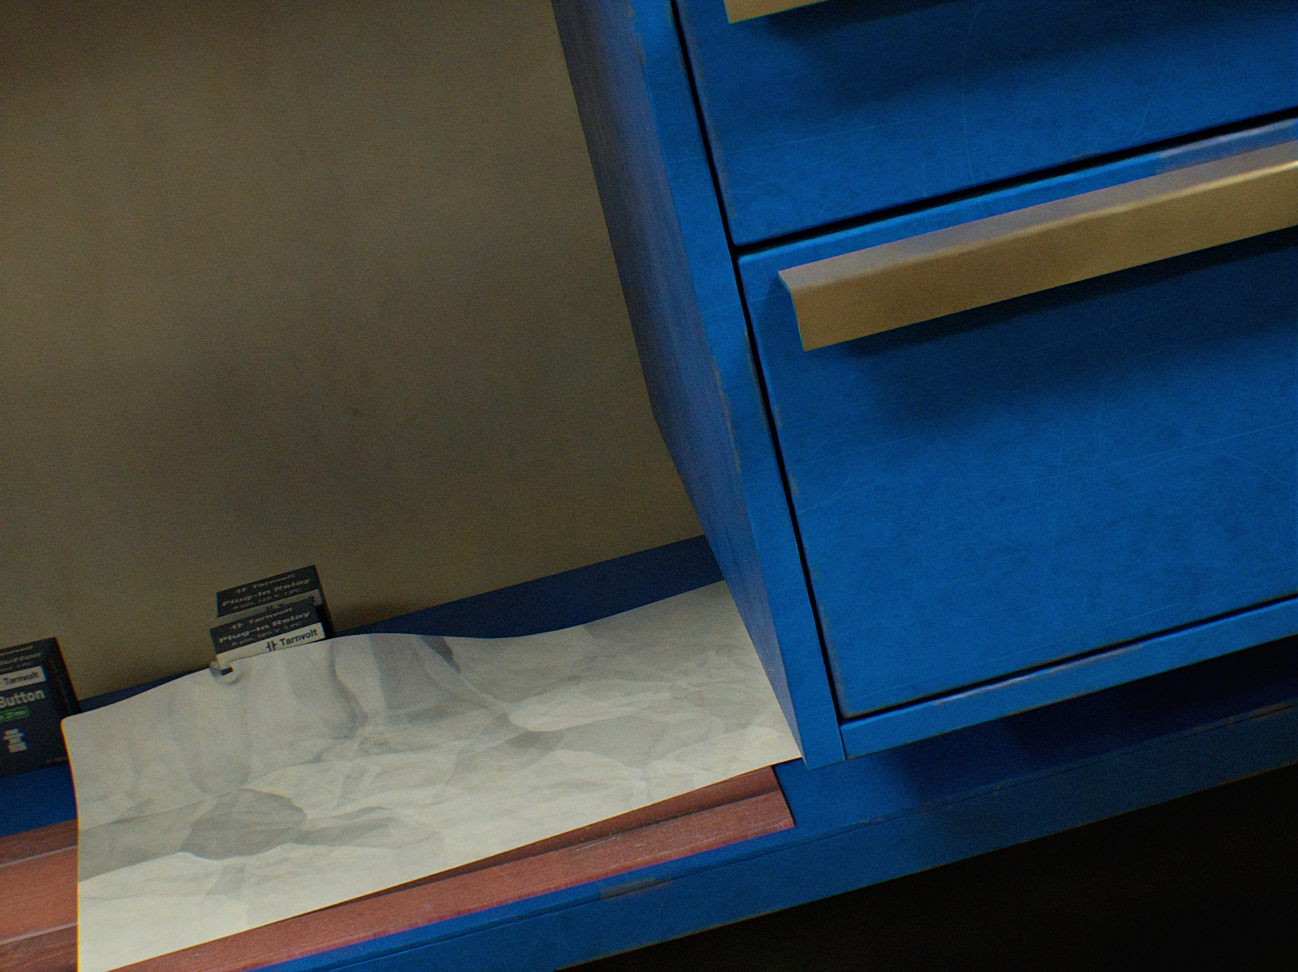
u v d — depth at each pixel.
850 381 0.933
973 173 0.913
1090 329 0.938
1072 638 0.978
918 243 0.908
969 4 0.893
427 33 1.490
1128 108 0.913
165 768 1.339
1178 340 0.944
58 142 1.481
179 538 1.571
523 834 1.187
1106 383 0.946
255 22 1.474
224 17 1.471
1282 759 1.148
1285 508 0.973
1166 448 0.958
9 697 1.389
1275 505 0.972
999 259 0.896
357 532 1.585
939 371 0.936
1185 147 0.922
